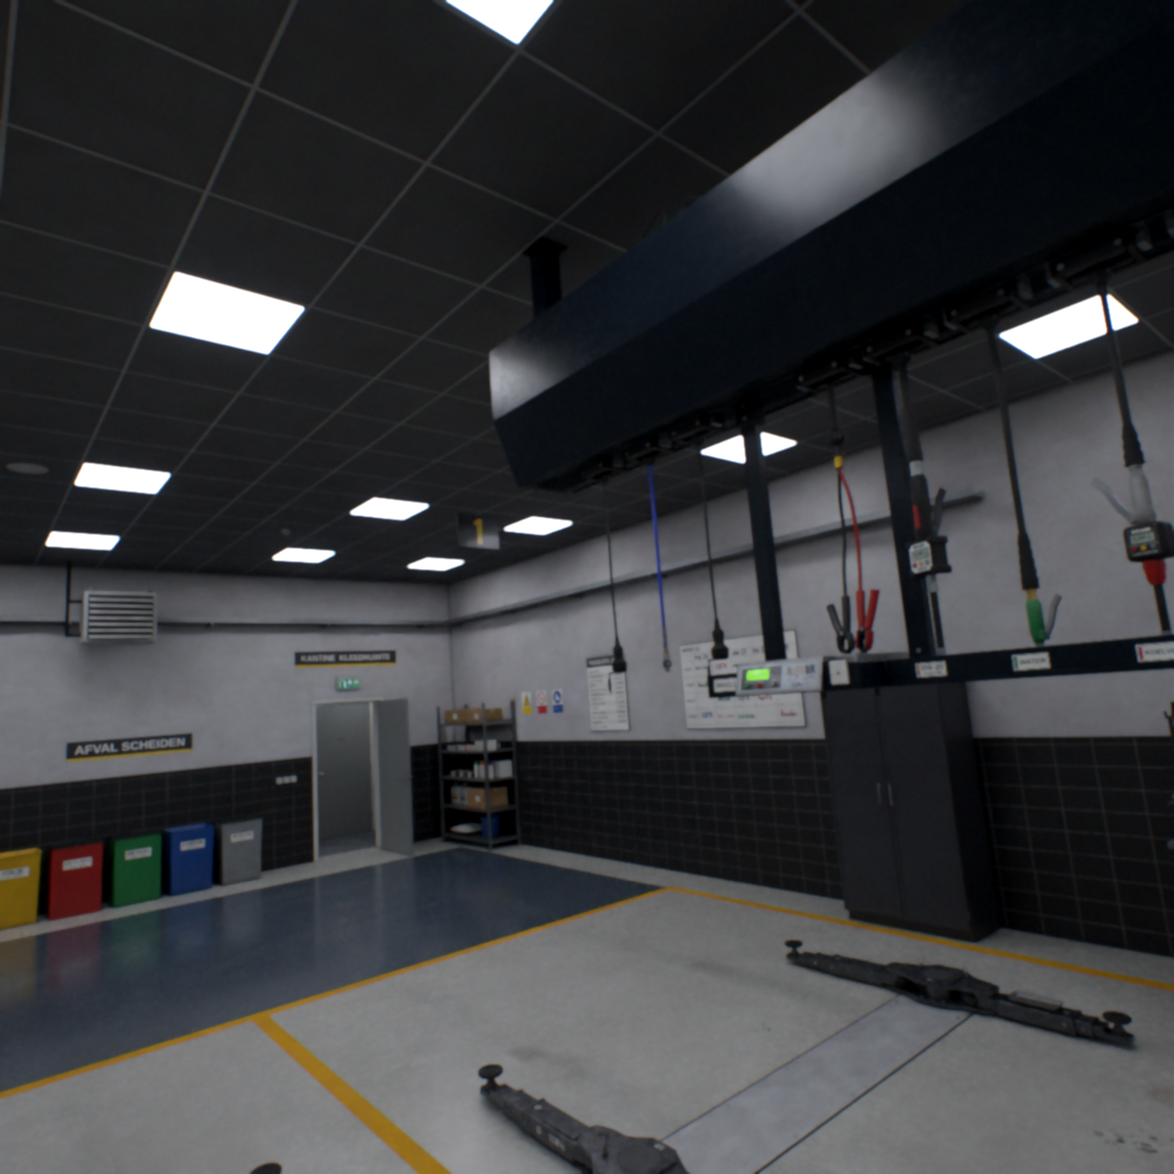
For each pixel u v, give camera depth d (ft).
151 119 8.142
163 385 14.451
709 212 7.388
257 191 9.363
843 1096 11.408
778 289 6.860
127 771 29.386
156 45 7.257
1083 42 4.924
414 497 23.240
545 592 33.246
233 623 32.290
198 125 8.269
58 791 27.888
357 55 7.537
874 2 7.365
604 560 30.285
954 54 5.579
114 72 7.530
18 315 11.712
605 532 30.115
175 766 30.459
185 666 31.272
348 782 40.554
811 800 22.536
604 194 9.888
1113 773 16.715
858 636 6.768
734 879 24.610
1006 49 5.295
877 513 20.505
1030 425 18.341
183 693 31.064
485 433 18.231
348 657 35.758
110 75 7.561
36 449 17.183
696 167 9.504
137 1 6.815
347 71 7.716
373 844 36.581
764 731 23.975
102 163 8.718
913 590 6.717
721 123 8.796
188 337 12.742
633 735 28.576
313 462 19.403
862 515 20.845
